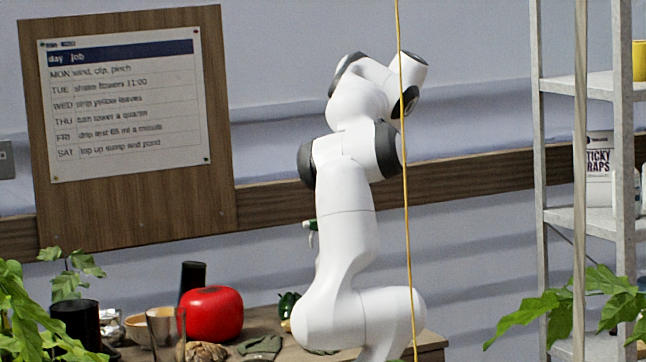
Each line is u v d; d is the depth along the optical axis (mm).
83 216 3541
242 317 3433
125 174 3571
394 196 3938
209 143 3656
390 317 2721
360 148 2817
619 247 3742
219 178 3685
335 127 2892
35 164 3465
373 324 2715
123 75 3522
